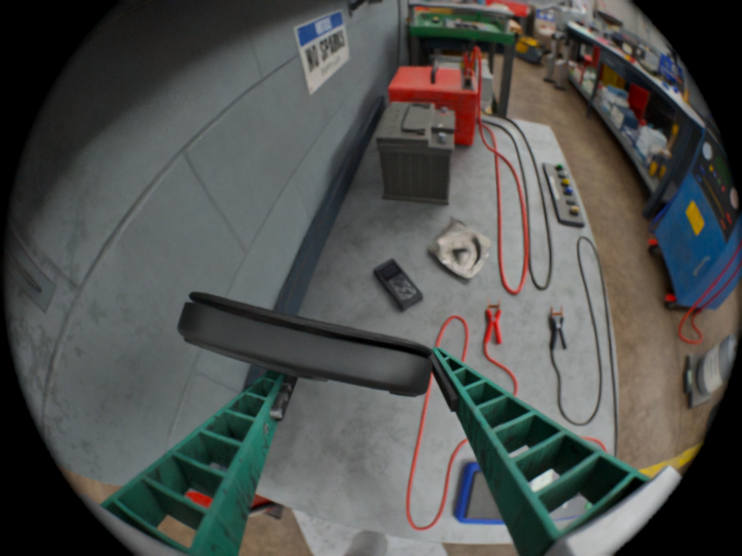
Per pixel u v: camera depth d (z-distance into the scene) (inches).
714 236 24.65
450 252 25.36
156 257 10.77
